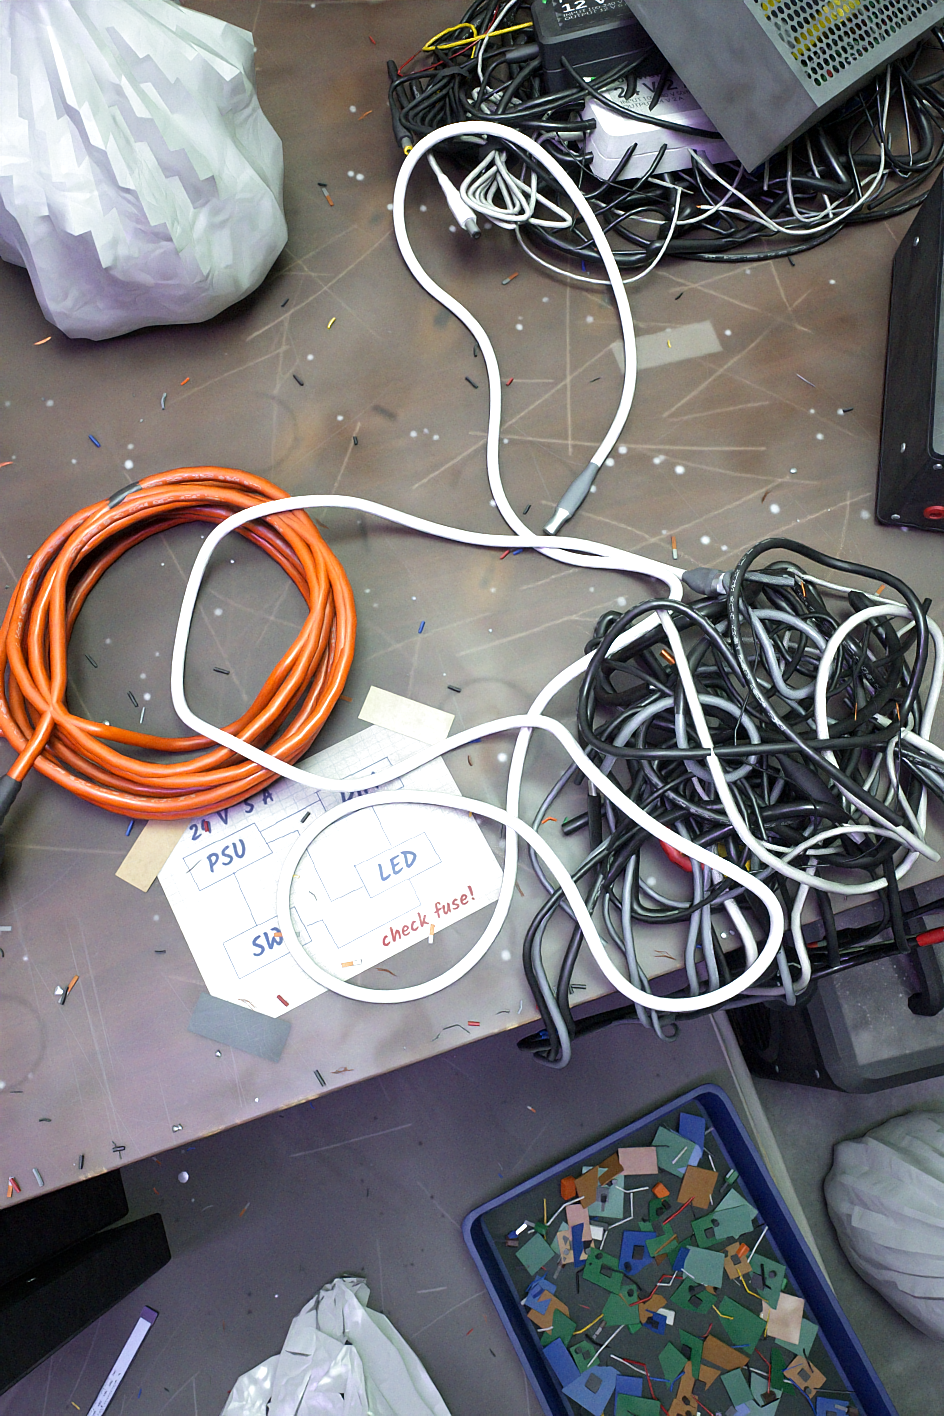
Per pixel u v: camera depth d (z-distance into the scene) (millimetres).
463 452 606
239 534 593
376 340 625
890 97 671
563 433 609
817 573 587
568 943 535
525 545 581
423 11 688
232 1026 523
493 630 578
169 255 540
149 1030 524
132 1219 1157
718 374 619
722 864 482
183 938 536
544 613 581
